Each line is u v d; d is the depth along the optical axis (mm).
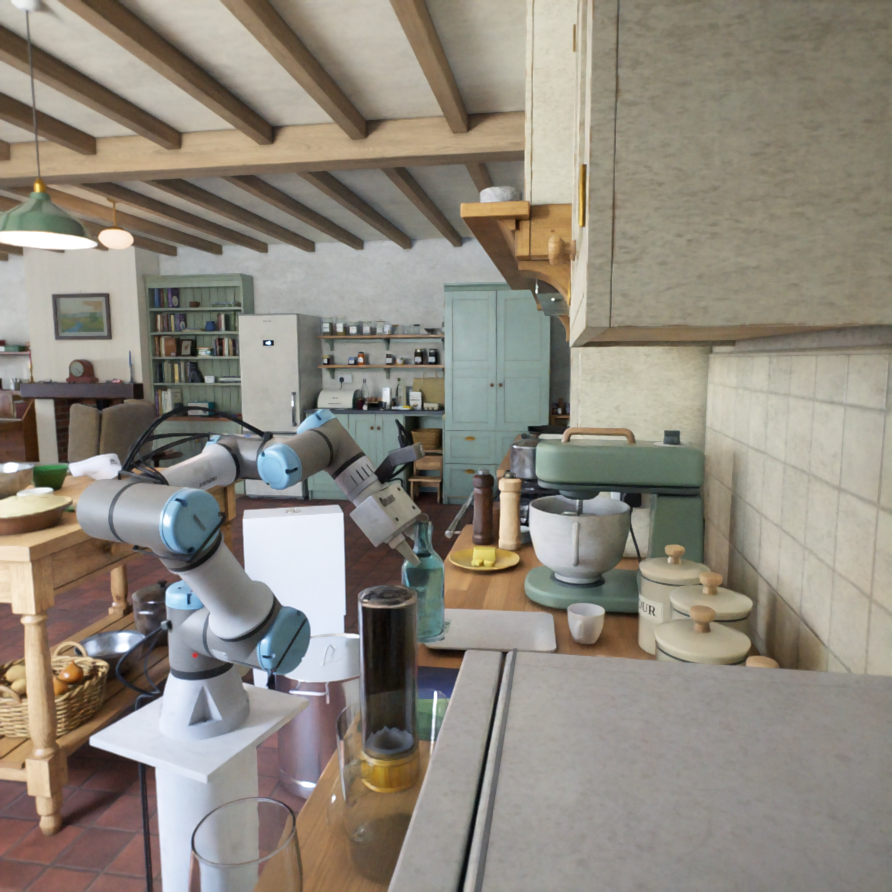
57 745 2001
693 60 501
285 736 2173
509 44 2649
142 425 5366
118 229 5136
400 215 5774
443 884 282
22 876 1845
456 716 414
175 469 901
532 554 1696
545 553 1328
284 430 6674
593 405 1631
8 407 7651
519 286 3074
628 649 1139
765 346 1168
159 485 798
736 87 499
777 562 1057
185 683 964
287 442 945
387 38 2596
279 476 926
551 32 1553
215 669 975
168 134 3540
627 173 518
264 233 6034
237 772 985
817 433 902
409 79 2976
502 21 2468
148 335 7229
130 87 3052
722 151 506
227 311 7294
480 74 2926
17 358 7816
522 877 283
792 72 492
